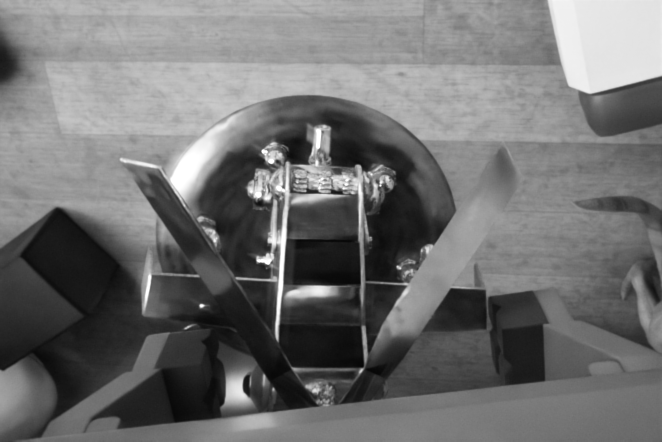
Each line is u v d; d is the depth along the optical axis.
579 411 0.118
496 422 0.118
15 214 0.471
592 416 0.117
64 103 0.429
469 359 0.496
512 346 0.161
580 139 0.411
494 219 0.142
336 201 0.172
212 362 0.174
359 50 0.397
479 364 0.497
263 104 0.214
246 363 0.510
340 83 0.408
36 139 0.443
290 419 0.125
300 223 0.171
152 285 0.171
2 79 0.425
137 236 0.471
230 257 0.231
